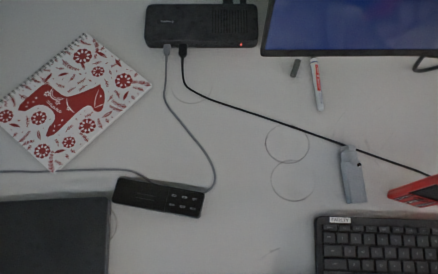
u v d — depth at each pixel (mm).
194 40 622
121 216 553
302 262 529
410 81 622
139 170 576
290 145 587
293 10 381
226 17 636
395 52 463
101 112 599
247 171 574
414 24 405
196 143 590
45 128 590
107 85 614
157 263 530
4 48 651
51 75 621
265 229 544
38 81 617
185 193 545
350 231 524
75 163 581
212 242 539
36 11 677
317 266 514
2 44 654
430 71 628
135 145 590
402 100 610
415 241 519
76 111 599
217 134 594
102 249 519
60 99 606
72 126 591
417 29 414
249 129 596
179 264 530
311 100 612
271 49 457
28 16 673
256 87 621
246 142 589
